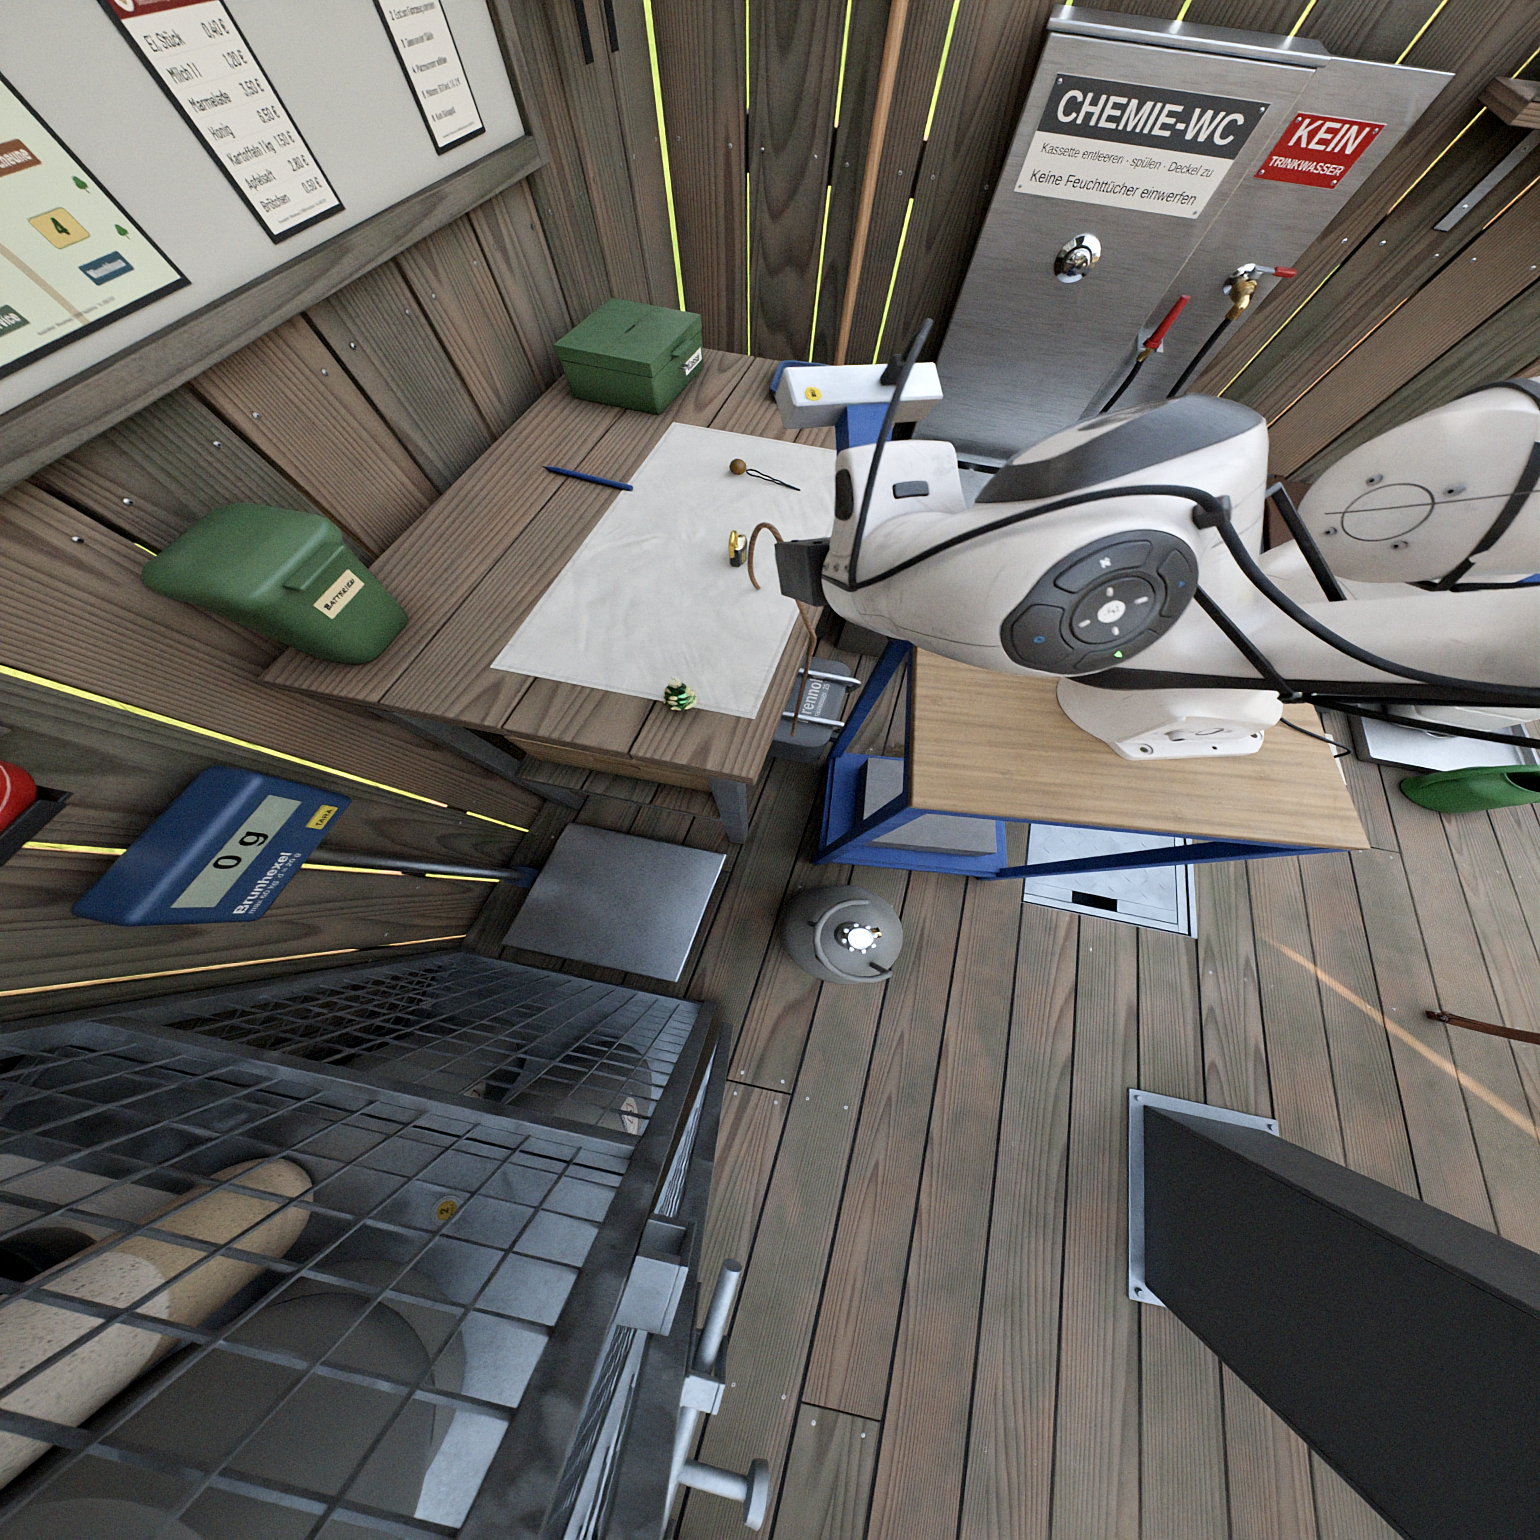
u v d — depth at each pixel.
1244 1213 0.867
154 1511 0.247
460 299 0.666
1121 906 1.342
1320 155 0.790
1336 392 1.106
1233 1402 0.929
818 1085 1.117
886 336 1.178
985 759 0.529
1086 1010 1.217
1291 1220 0.802
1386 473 0.234
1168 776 0.532
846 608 0.305
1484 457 0.211
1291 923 1.342
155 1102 0.472
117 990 0.554
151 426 0.436
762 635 0.616
